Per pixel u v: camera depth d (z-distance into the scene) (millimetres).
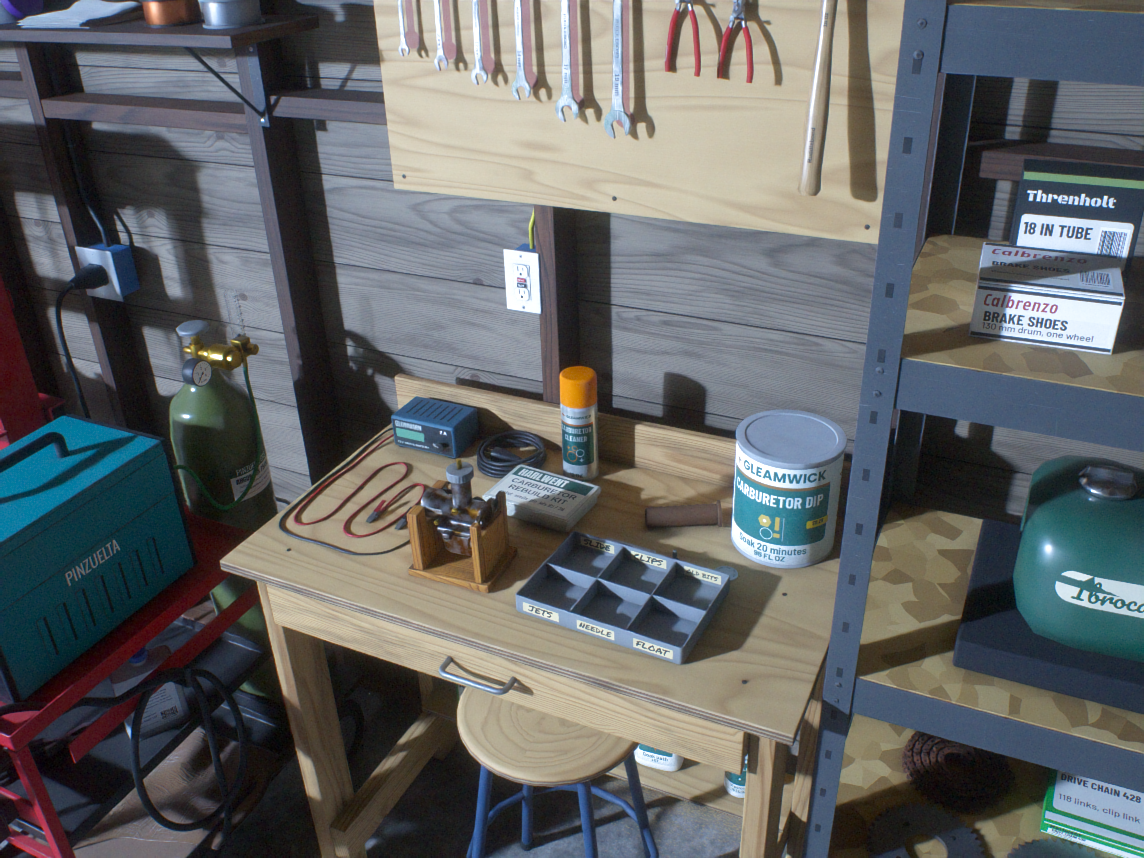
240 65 1871
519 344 2003
